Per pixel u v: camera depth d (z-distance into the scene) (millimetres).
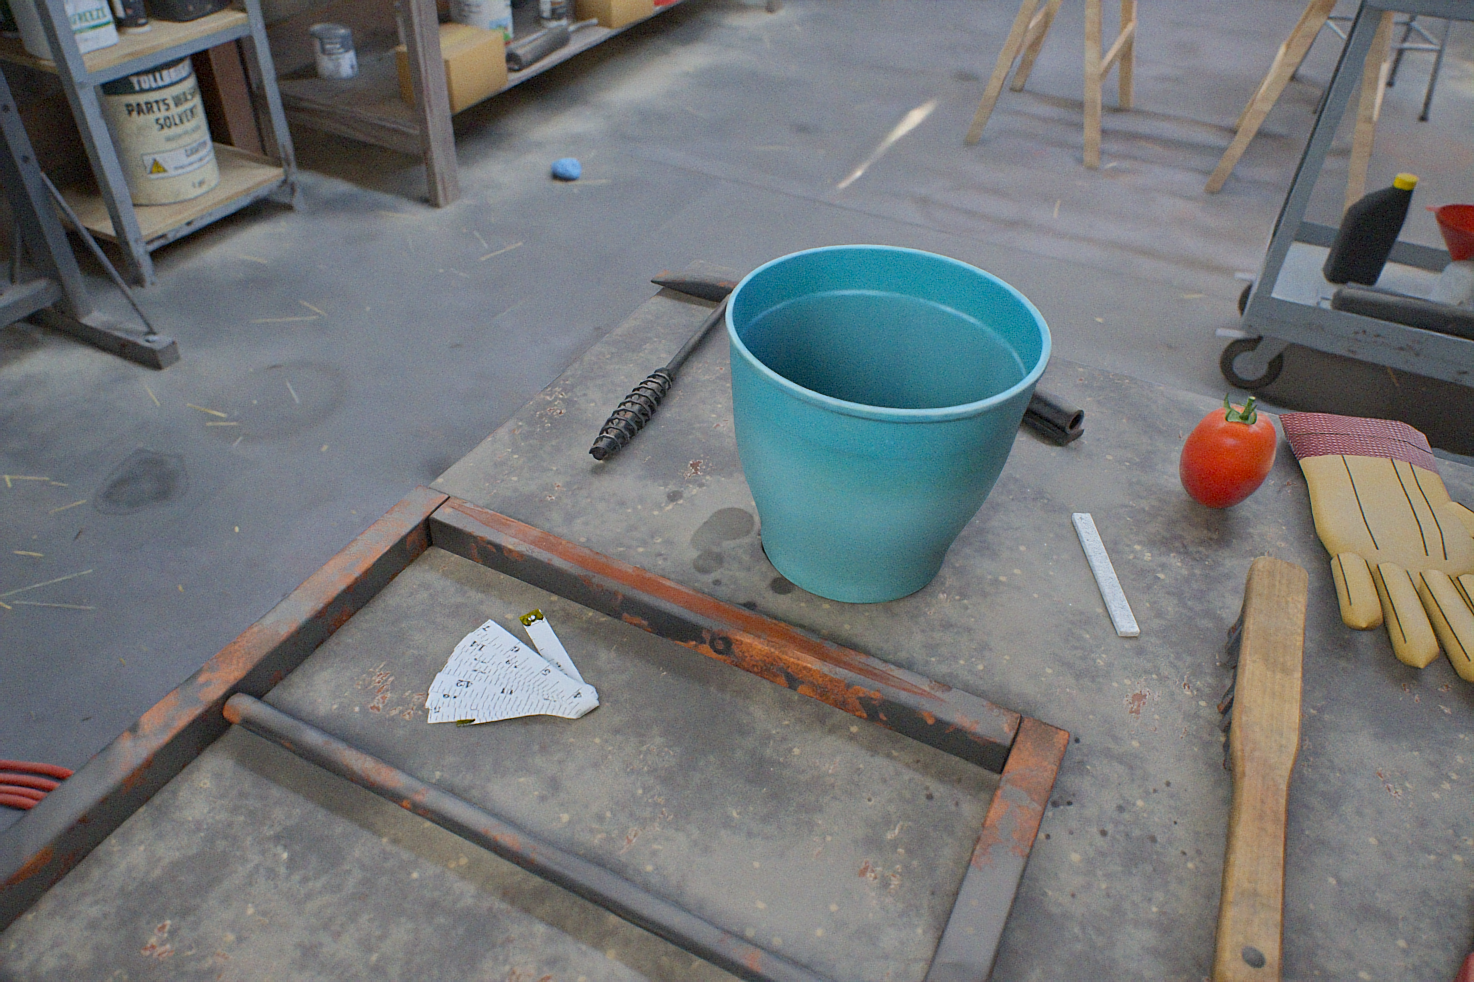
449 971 493
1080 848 553
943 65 4083
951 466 584
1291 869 548
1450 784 592
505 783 570
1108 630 671
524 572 677
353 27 3443
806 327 705
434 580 683
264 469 2116
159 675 1716
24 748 1604
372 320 2552
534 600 673
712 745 593
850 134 3535
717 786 573
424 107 2838
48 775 1570
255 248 2799
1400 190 2292
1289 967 509
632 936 508
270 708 578
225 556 1926
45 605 1823
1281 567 656
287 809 554
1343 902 536
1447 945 521
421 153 2930
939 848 549
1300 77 4098
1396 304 2258
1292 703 574
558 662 633
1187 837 560
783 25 4390
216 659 595
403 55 2923
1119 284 2815
